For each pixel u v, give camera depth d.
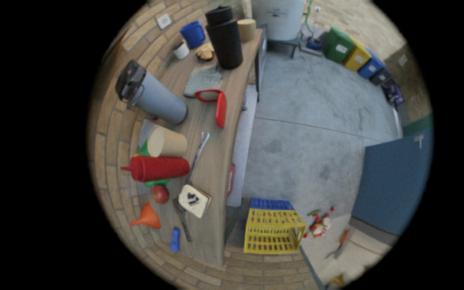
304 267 0.264
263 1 0.544
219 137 0.286
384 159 0.680
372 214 0.519
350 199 0.967
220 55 0.264
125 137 0.206
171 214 0.226
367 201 0.720
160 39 0.221
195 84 0.305
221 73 0.335
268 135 1.164
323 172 1.070
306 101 1.255
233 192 0.837
